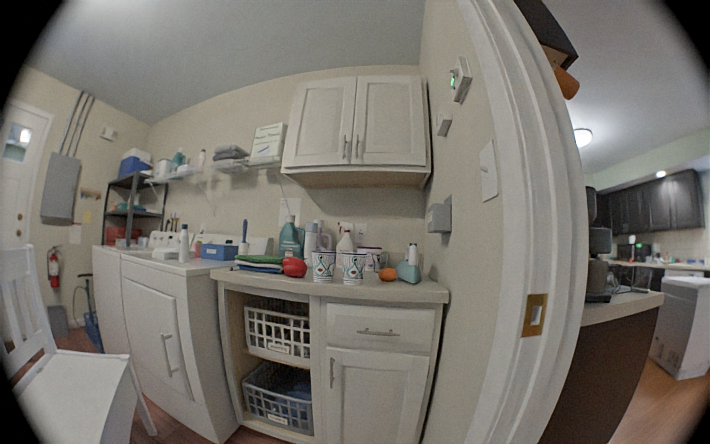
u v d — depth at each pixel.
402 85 0.976
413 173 1.048
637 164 1.350
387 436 0.613
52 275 0.594
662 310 0.682
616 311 0.283
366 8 0.819
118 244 1.187
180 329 0.608
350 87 1.004
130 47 0.586
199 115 1.549
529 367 0.227
